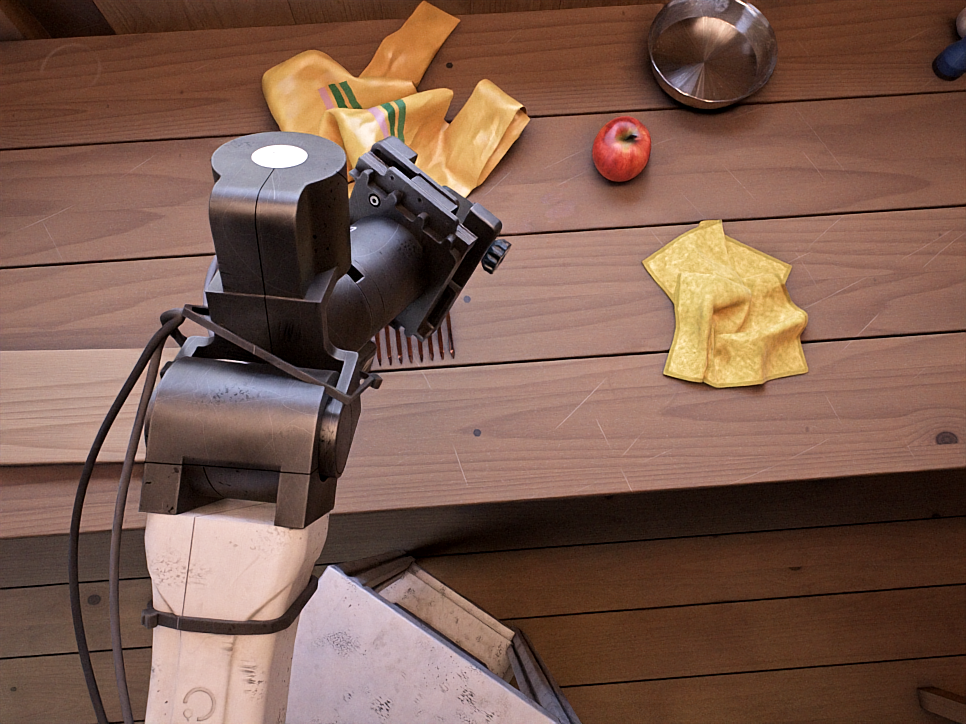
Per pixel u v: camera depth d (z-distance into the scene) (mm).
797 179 810
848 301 776
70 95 831
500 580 1545
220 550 272
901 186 809
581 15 861
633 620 1526
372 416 742
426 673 705
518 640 1304
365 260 367
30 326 763
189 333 762
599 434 739
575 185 807
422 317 427
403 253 386
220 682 269
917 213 801
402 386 750
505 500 722
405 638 713
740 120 828
